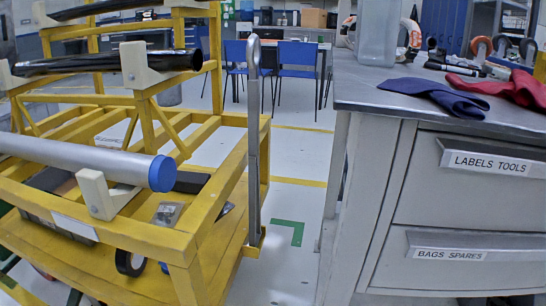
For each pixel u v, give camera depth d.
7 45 3.899
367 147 0.323
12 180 0.595
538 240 0.323
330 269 0.440
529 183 0.300
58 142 0.624
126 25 0.760
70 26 0.917
